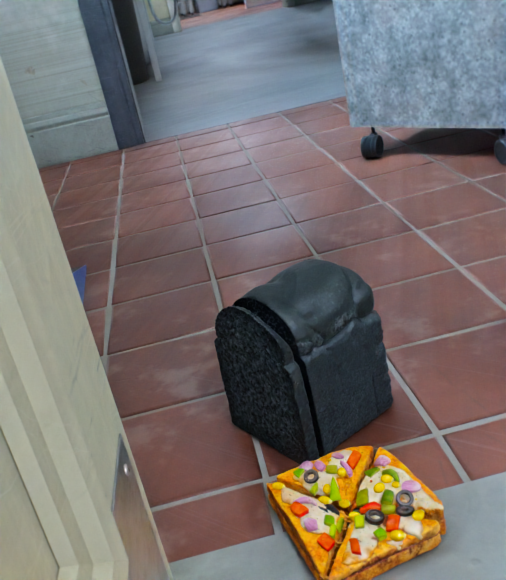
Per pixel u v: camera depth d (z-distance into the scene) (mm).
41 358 217
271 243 1129
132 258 1196
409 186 1250
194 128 2137
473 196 1140
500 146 1243
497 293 833
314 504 533
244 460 643
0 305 202
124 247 1257
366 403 641
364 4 1331
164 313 968
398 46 1318
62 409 226
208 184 1529
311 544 506
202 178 1586
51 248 304
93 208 1537
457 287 866
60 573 218
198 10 9435
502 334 748
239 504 591
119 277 1128
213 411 726
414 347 760
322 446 616
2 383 198
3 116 276
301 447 609
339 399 616
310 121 1903
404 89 1348
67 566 223
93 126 2033
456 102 1283
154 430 715
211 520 581
